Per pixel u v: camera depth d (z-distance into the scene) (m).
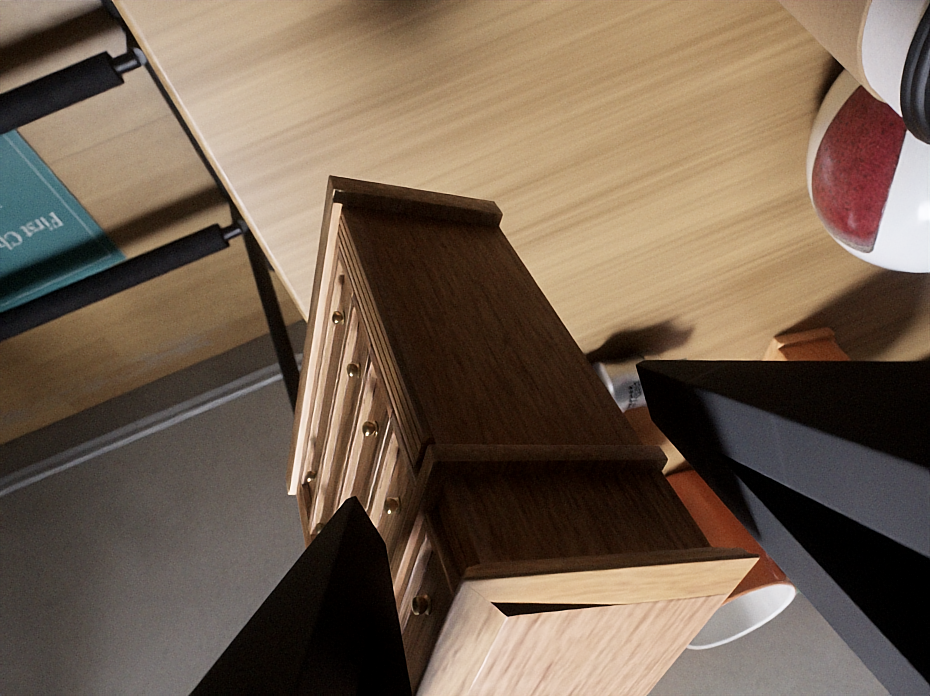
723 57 0.259
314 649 0.070
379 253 0.134
